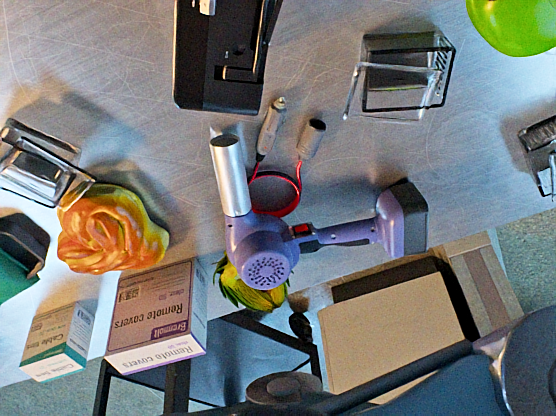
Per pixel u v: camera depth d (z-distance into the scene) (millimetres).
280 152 681
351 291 2240
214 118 640
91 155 663
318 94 629
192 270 779
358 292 2223
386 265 2228
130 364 738
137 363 737
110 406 2809
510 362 58
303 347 2253
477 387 58
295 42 584
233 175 646
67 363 796
